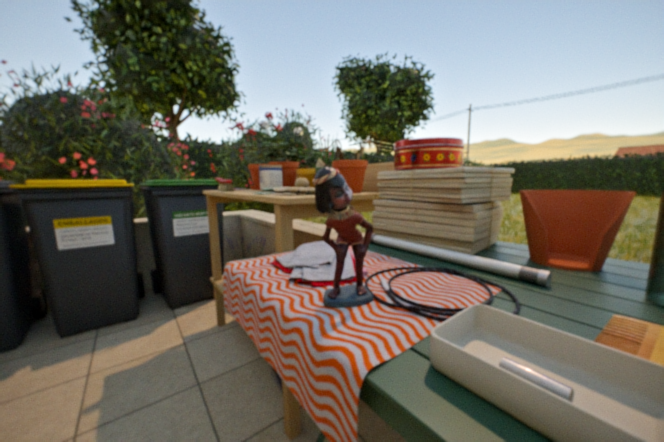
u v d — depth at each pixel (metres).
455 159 0.698
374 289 0.435
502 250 0.671
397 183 0.751
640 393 0.211
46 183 1.453
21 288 1.557
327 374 0.276
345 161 0.995
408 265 0.556
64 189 1.470
